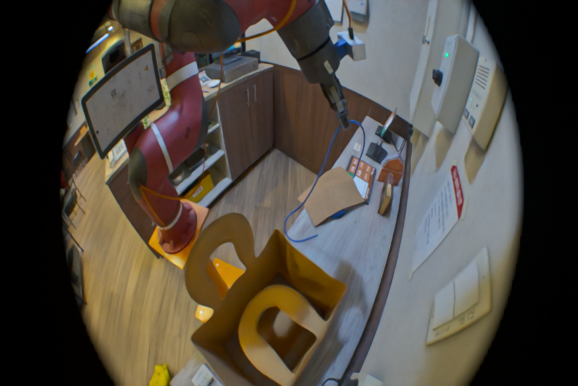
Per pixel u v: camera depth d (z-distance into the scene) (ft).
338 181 2.539
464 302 0.324
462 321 0.296
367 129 3.733
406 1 2.101
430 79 1.383
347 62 4.005
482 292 0.246
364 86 4.051
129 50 5.427
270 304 1.058
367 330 1.391
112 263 3.608
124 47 0.615
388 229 2.180
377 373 0.735
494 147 0.352
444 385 0.215
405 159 3.211
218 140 5.144
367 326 1.455
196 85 1.285
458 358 0.229
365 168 2.829
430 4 1.214
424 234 1.099
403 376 0.489
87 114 0.476
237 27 0.475
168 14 0.338
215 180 5.951
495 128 0.340
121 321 2.623
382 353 0.846
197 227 2.004
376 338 1.083
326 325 0.949
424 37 1.220
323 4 0.693
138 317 2.992
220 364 0.867
